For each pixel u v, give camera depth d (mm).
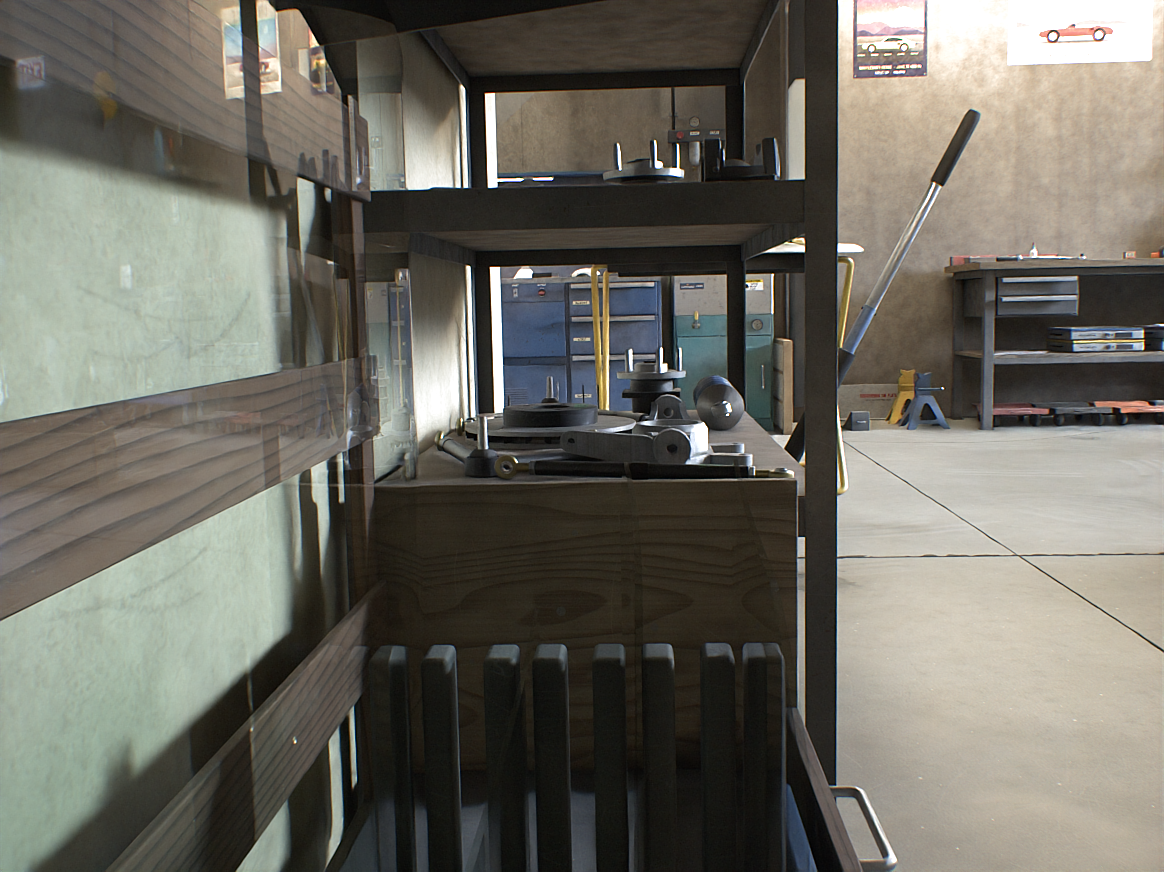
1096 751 1755
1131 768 1689
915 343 6719
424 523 1308
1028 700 1984
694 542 1296
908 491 4183
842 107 6592
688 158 6665
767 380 6199
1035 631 2393
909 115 6579
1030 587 2758
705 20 1999
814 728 1377
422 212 1335
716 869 838
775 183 1312
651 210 1322
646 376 2301
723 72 2415
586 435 1586
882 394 6728
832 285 1319
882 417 6743
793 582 1295
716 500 1289
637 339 6030
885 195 6634
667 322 6775
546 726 832
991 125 6563
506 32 2055
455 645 1322
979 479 4425
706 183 1316
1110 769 1687
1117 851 1438
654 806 835
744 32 2094
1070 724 1868
